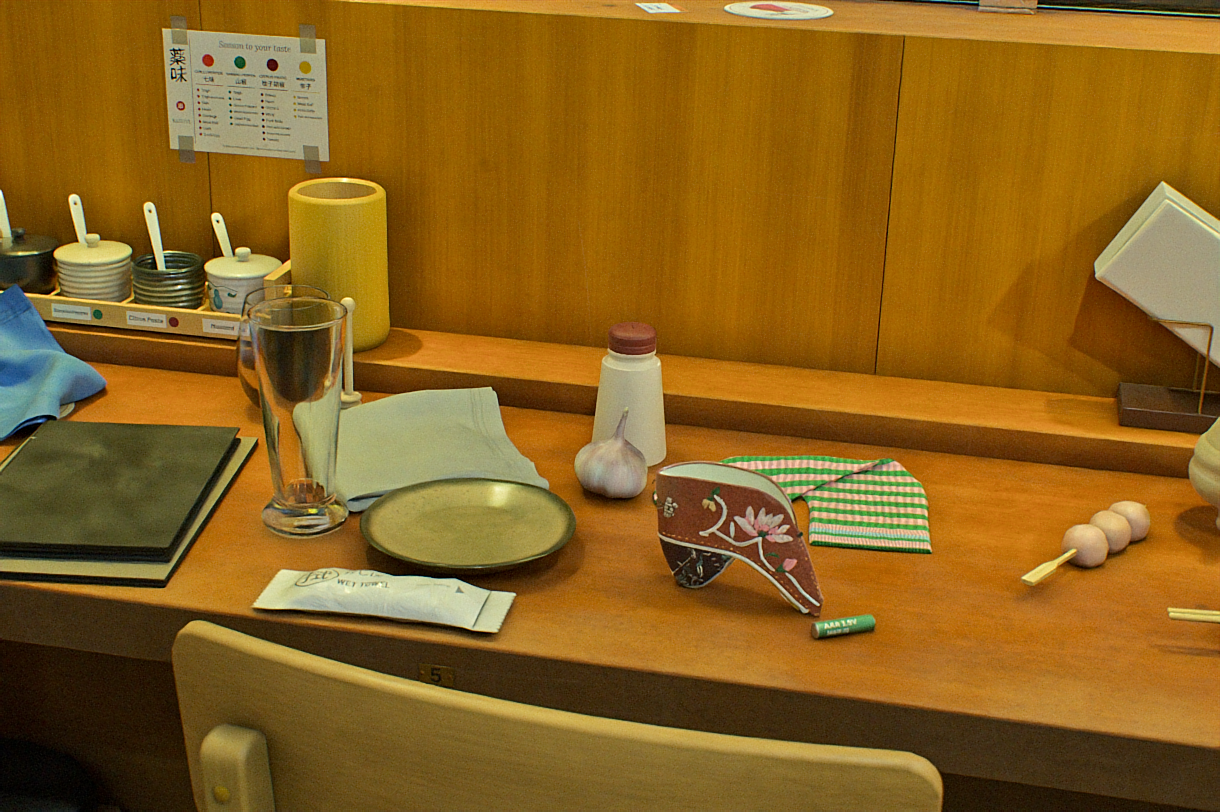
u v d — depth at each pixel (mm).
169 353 1594
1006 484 1405
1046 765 1080
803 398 1494
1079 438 1434
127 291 1634
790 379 1537
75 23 1605
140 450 1376
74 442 1388
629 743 888
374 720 937
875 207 1501
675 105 1509
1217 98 1410
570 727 895
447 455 1383
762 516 1172
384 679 930
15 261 1615
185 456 1367
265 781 985
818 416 1477
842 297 1535
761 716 1112
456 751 925
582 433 1483
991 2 1563
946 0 1591
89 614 1199
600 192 1551
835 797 881
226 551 1257
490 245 1591
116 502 1285
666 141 1521
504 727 906
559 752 903
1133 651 1154
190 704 1006
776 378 1539
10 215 1689
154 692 1536
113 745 1566
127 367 1603
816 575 1246
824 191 1506
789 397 1496
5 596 1209
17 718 1580
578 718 899
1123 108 1429
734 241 1539
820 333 1551
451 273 1609
